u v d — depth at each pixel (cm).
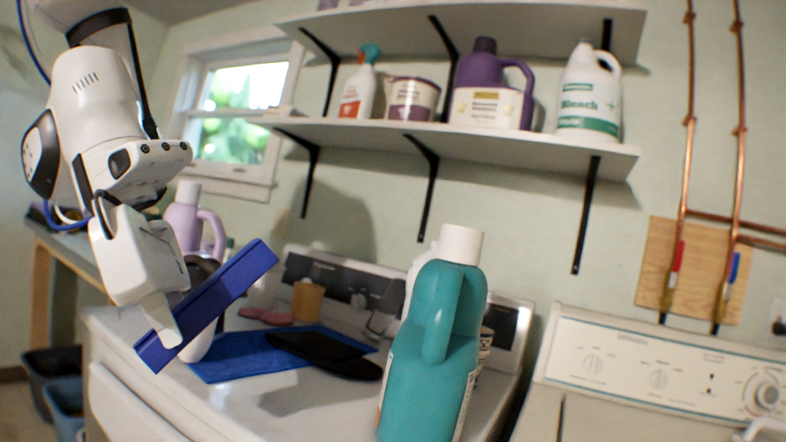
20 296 145.1
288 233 140.6
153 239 32.6
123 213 25.1
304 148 140.1
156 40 188.4
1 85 118.3
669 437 54.1
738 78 81.3
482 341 67.4
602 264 96.7
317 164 137.0
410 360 43.2
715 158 84.6
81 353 149.8
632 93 94.8
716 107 84.4
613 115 77.6
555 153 84.3
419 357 43.7
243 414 44.1
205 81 186.2
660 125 91.4
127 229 24.8
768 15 75.6
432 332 42.5
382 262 123.8
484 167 111.9
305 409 49.6
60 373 136.4
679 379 67.5
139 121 33.4
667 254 88.0
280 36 148.1
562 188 102.3
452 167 116.0
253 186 147.7
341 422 48.2
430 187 117.1
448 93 116.4
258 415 44.9
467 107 91.7
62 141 29.6
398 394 42.8
